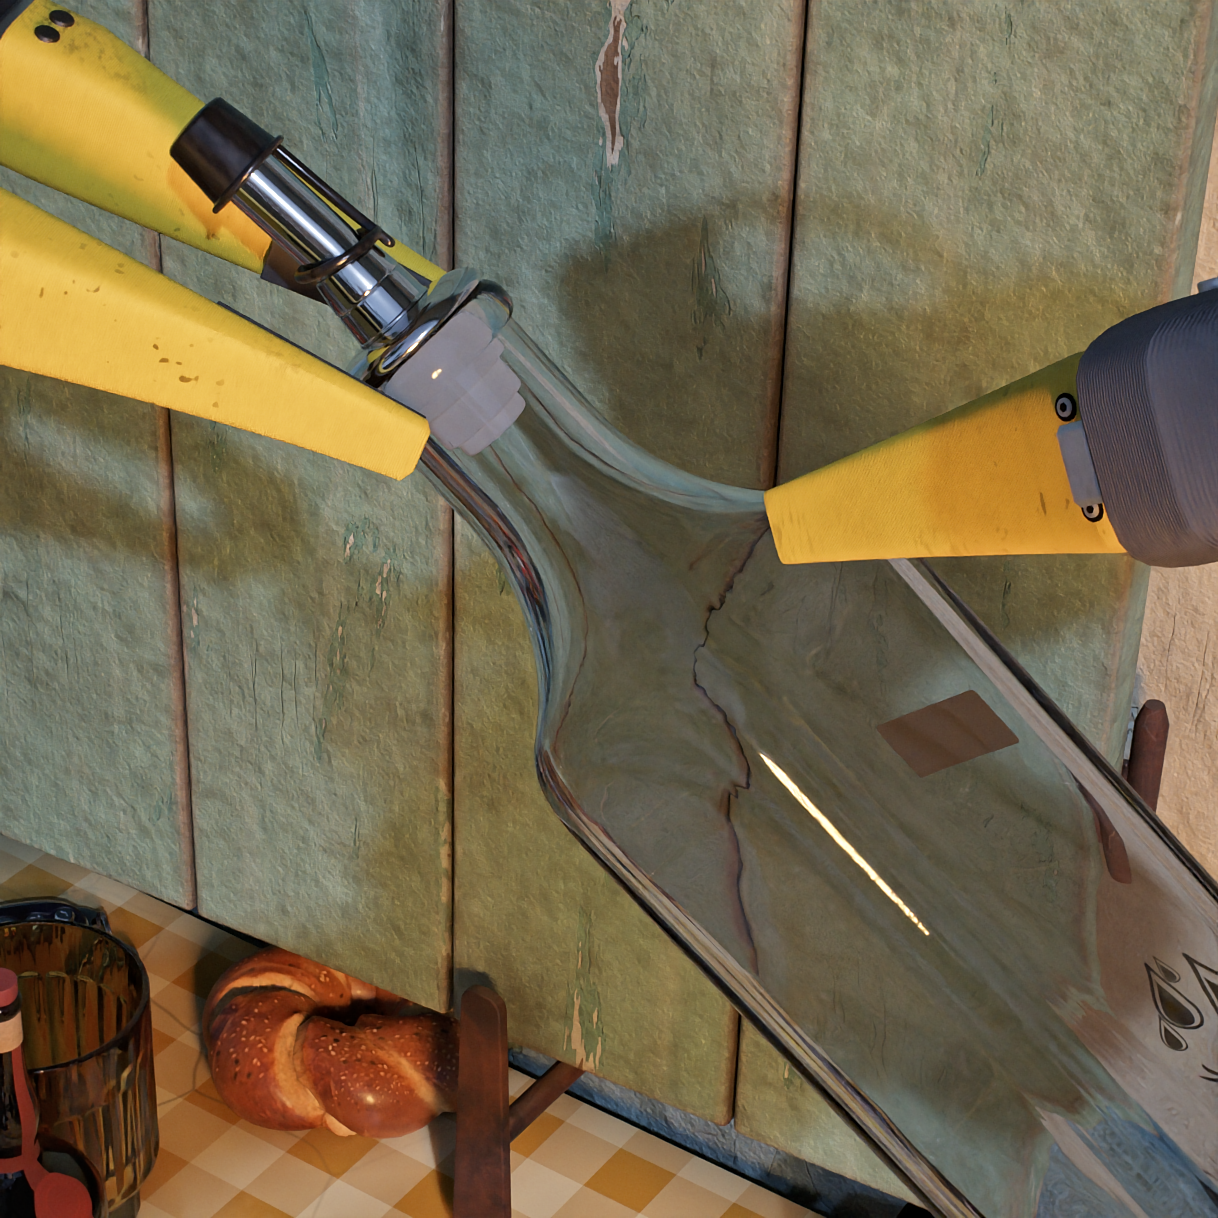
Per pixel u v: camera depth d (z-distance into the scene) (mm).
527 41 818
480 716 944
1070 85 740
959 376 795
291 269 504
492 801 959
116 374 467
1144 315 343
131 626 1011
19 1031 919
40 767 1070
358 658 961
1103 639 809
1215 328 334
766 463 842
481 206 852
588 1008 979
